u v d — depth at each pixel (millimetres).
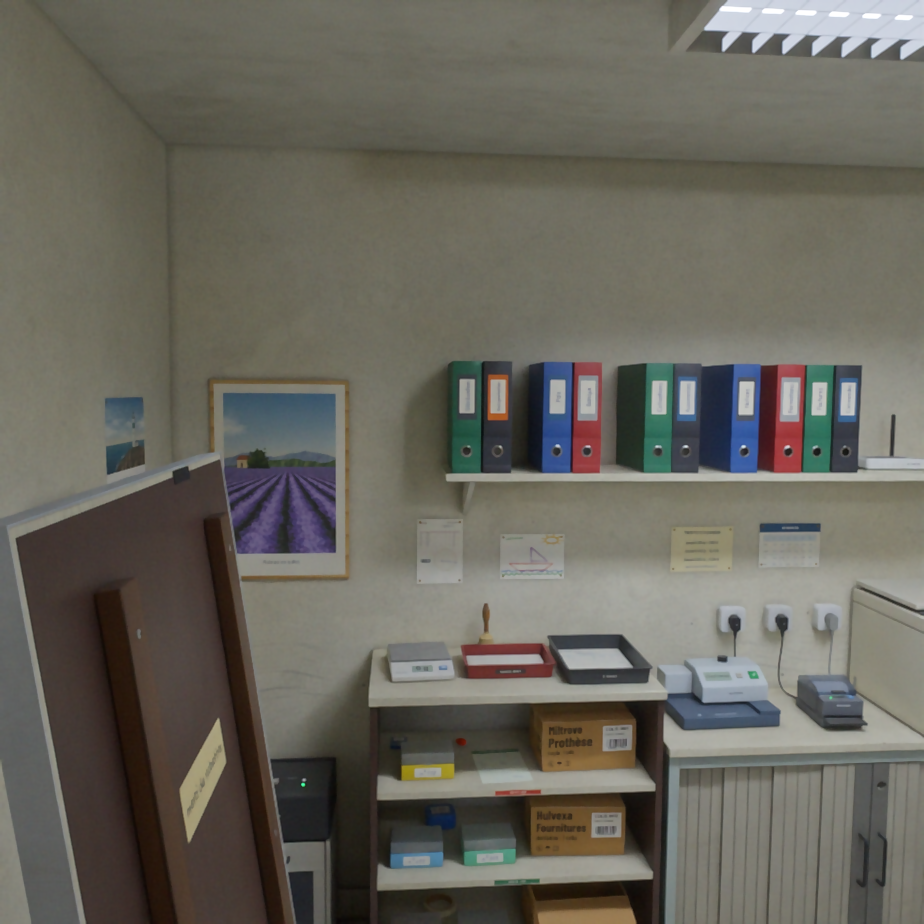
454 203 2554
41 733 489
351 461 2589
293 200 2512
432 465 2612
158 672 706
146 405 2273
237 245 2509
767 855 2371
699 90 2004
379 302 2558
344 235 2533
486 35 1704
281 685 2627
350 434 2583
